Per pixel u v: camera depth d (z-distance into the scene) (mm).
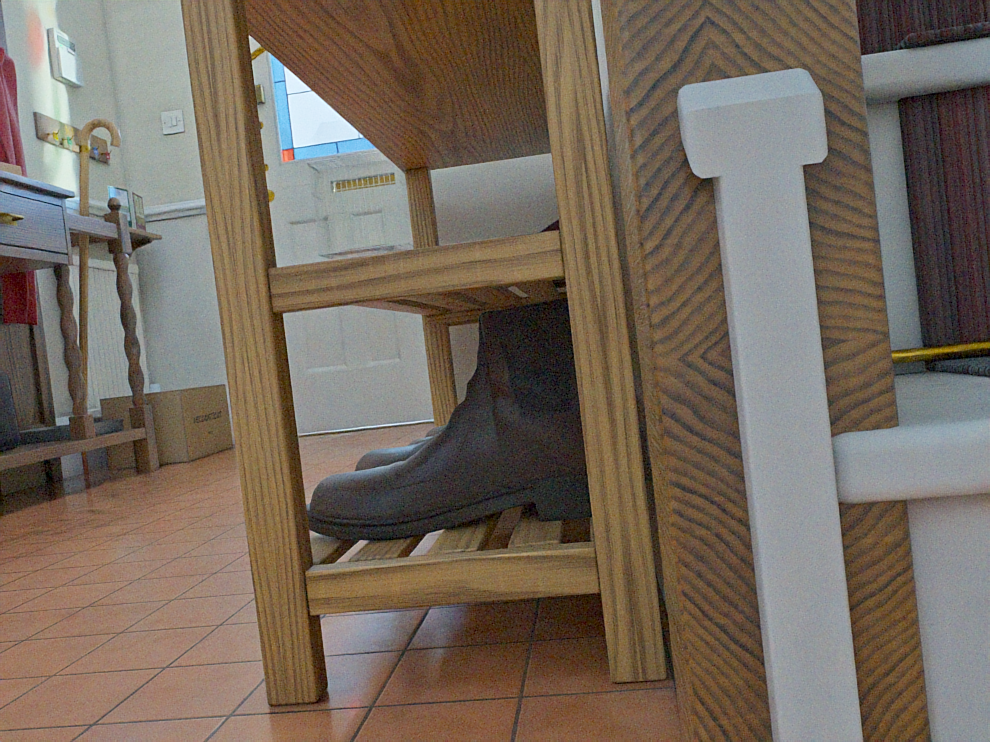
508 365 700
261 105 3128
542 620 751
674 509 324
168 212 3168
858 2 739
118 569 1174
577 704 571
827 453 301
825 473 301
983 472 303
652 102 318
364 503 704
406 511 702
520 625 745
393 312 3109
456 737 542
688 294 319
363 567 619
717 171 302
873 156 537
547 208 1430
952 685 328
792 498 303
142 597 1001
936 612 328
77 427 2181
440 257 602
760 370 303
